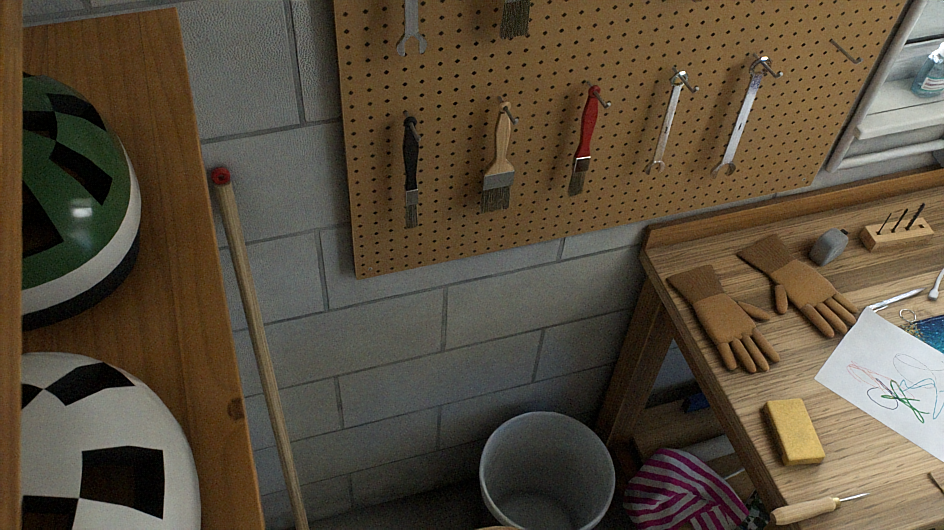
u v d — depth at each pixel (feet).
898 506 4.514
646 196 5.081
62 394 1.729
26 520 1.878
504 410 6.823
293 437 6.170
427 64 3.842
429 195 4.513
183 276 2.311
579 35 3.974
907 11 4.617
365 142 4.092
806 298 5.267
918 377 5.016
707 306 5.198
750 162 5.127
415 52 3.772
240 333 5.057
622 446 7.170
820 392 4.931
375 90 3.869
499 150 4.259
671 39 4.165
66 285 2.124
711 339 5.091
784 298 5.277
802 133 5.058
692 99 4.543
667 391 7.460
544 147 4.490
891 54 4.761
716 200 5.326
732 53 4.365
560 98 4.250
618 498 7.613
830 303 5.262
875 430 4.791
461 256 4.998
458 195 4.581
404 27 3.535
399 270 4.927
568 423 6.708
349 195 4.342
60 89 2.313
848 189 5.700
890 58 4.778
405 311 5.380
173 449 1.770
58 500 1.520
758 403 4.868
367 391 5.984
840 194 5.718
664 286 5.374
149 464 1.717
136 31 2.959
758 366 4.982
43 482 1.515
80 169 2.196
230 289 4.729
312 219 4.494
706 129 4.768
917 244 5.663
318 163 4.203
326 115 3.987
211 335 2.197
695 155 4.918
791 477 4.592
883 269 5.528
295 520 5.606
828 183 5.683
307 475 6.683
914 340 5.180
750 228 5.703
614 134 4.574
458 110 4.111
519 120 4.284
